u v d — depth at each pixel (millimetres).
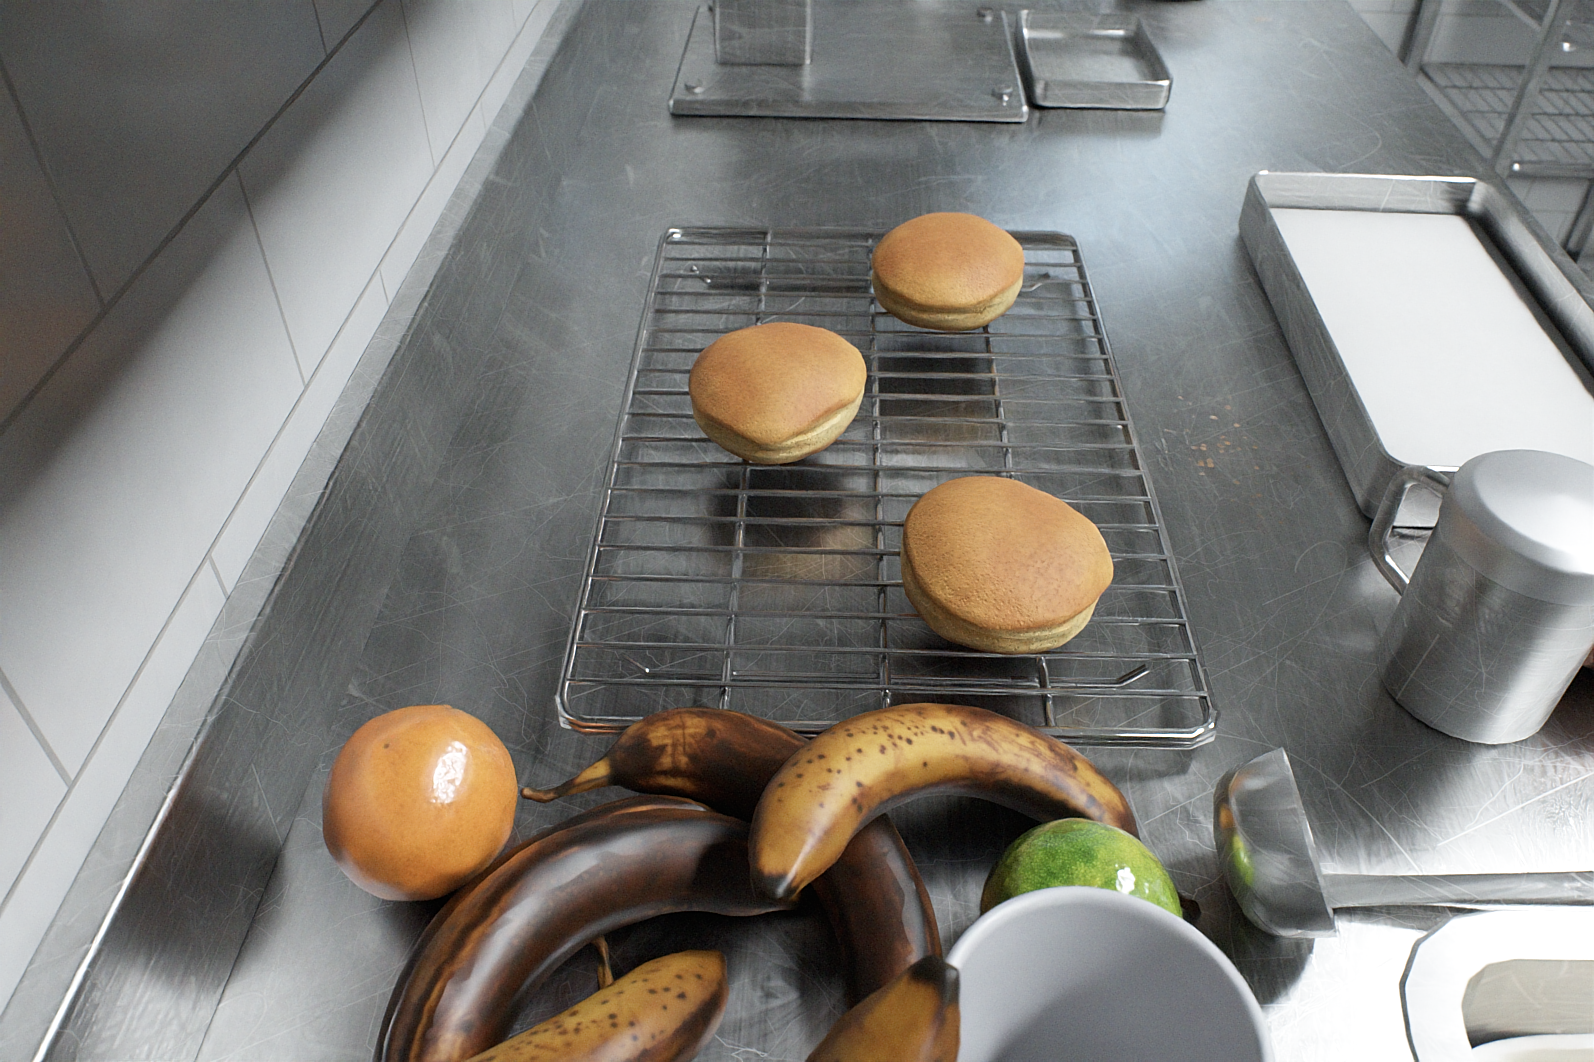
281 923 431
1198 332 721
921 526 501
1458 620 465
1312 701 509
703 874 406
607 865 386
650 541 582
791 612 520
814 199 846
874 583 534
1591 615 442
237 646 423
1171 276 770
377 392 537
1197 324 728
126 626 379
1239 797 409
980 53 1015
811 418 569
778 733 450
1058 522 496
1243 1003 304
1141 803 471
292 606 457
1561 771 482
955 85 963
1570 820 465
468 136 709
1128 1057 358
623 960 421
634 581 537
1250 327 726
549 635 536
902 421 624
